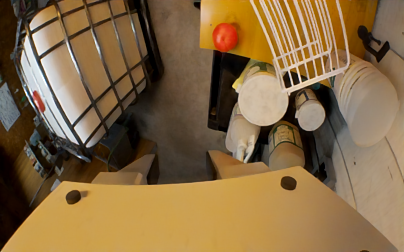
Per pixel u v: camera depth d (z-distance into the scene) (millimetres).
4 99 1373
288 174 50
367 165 247
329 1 253
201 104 1785
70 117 739
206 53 1388
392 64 142
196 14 1180
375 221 158
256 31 413
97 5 734
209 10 420
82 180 1982
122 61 1081
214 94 753
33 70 559
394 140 147
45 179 1813
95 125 904
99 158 2220
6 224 523
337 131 440
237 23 419
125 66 1121
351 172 318
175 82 1712
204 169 2596
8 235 466
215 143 2110
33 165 1781
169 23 1299
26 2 1019
